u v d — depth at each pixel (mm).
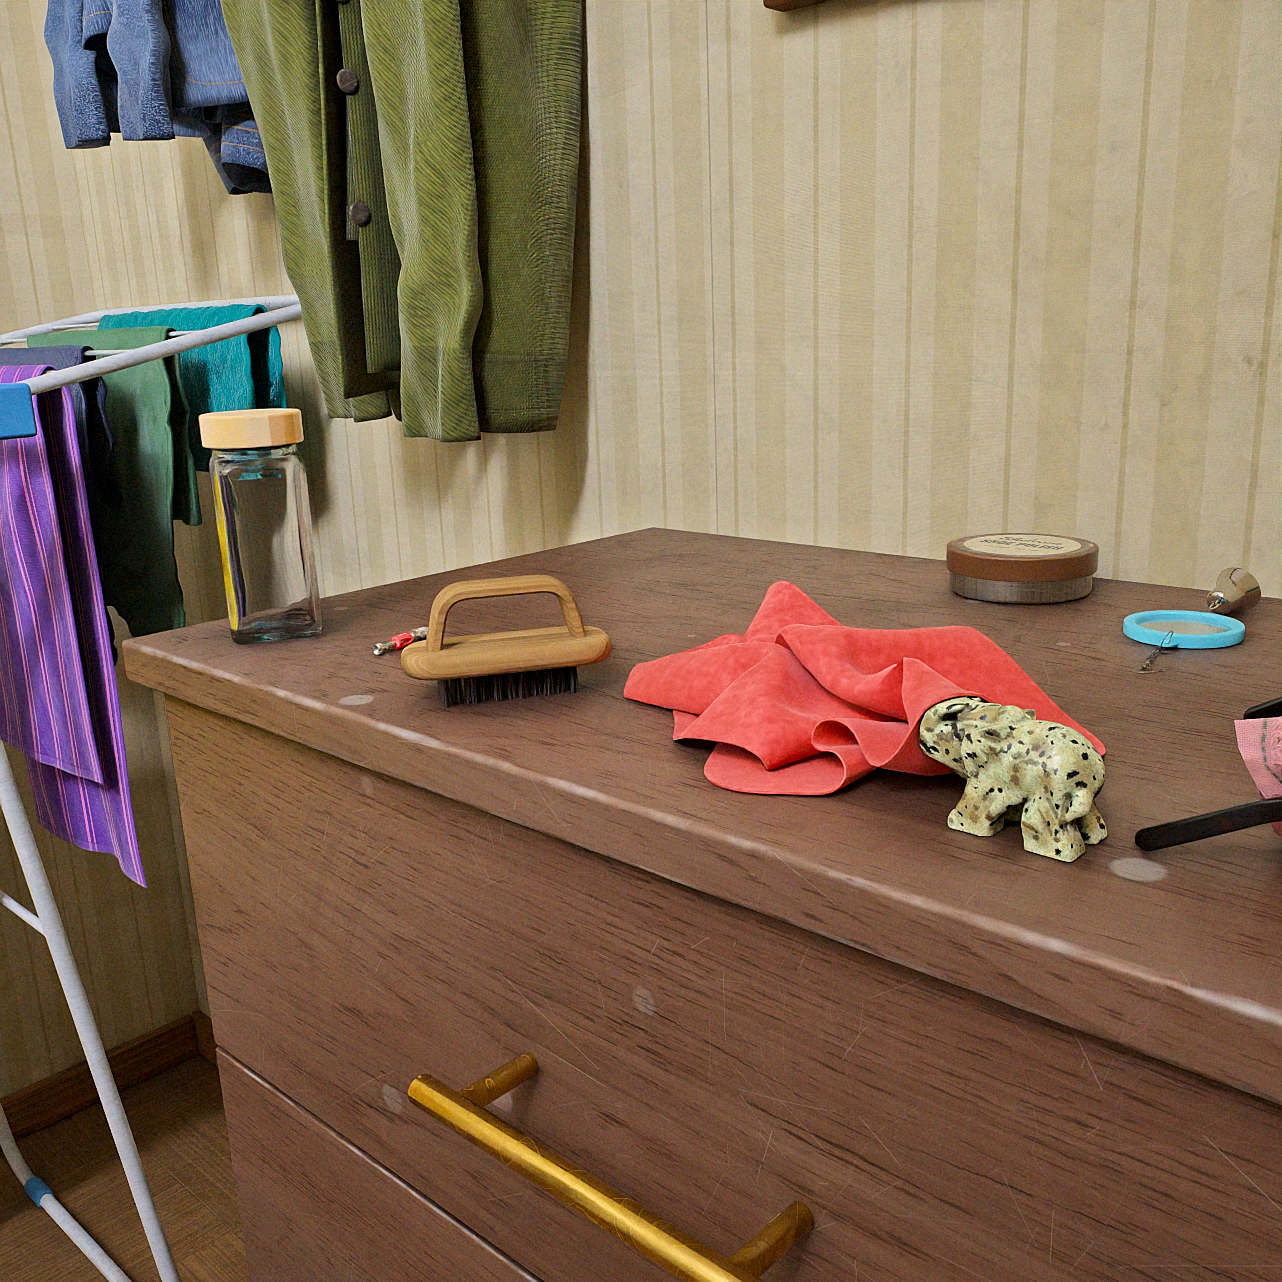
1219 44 584
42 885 968
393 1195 576
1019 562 612
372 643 596
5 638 1103
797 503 810
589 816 399
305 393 1179
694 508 873
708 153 798
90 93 1013
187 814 641
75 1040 1563
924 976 336
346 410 950
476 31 754
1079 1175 315
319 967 577
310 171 857
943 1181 347
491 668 481
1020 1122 324
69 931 1535
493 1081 457
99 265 1410
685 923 397
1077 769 331
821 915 340
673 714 471
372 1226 598
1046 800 335
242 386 1077
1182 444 635
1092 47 623
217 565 1374
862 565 733
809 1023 369
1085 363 660
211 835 626
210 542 1373
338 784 528
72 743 1055
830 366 770
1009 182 667
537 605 662
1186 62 595
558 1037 458
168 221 1284
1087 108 631
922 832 356
